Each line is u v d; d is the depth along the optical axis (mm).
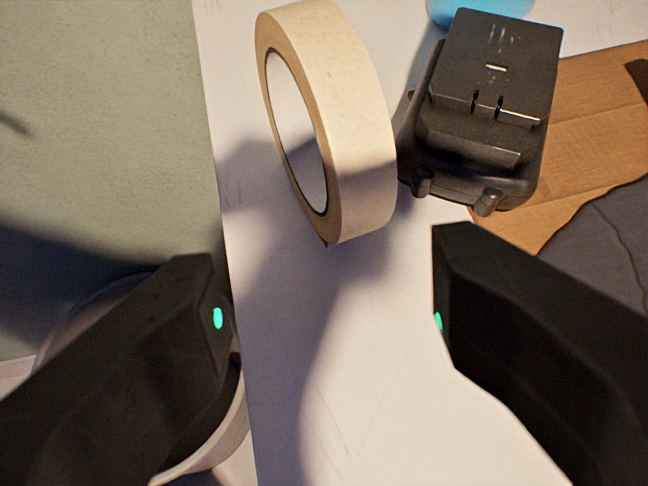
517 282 80
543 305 74
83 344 81
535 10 352
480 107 229
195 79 491
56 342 743
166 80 485
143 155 571
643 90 304
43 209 617
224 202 265
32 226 642
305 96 175
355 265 245
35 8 396
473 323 87
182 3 419
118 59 452
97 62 450
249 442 1013
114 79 470
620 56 320
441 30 341
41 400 70
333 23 173
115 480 75
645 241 244
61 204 616
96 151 549
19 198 589
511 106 227
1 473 59
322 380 216
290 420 207
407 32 340
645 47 324
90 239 698
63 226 657
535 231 251
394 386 215
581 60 318
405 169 248
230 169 277
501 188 235
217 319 103
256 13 350
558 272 81
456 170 236
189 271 99
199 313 93
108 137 534
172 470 641
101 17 414
